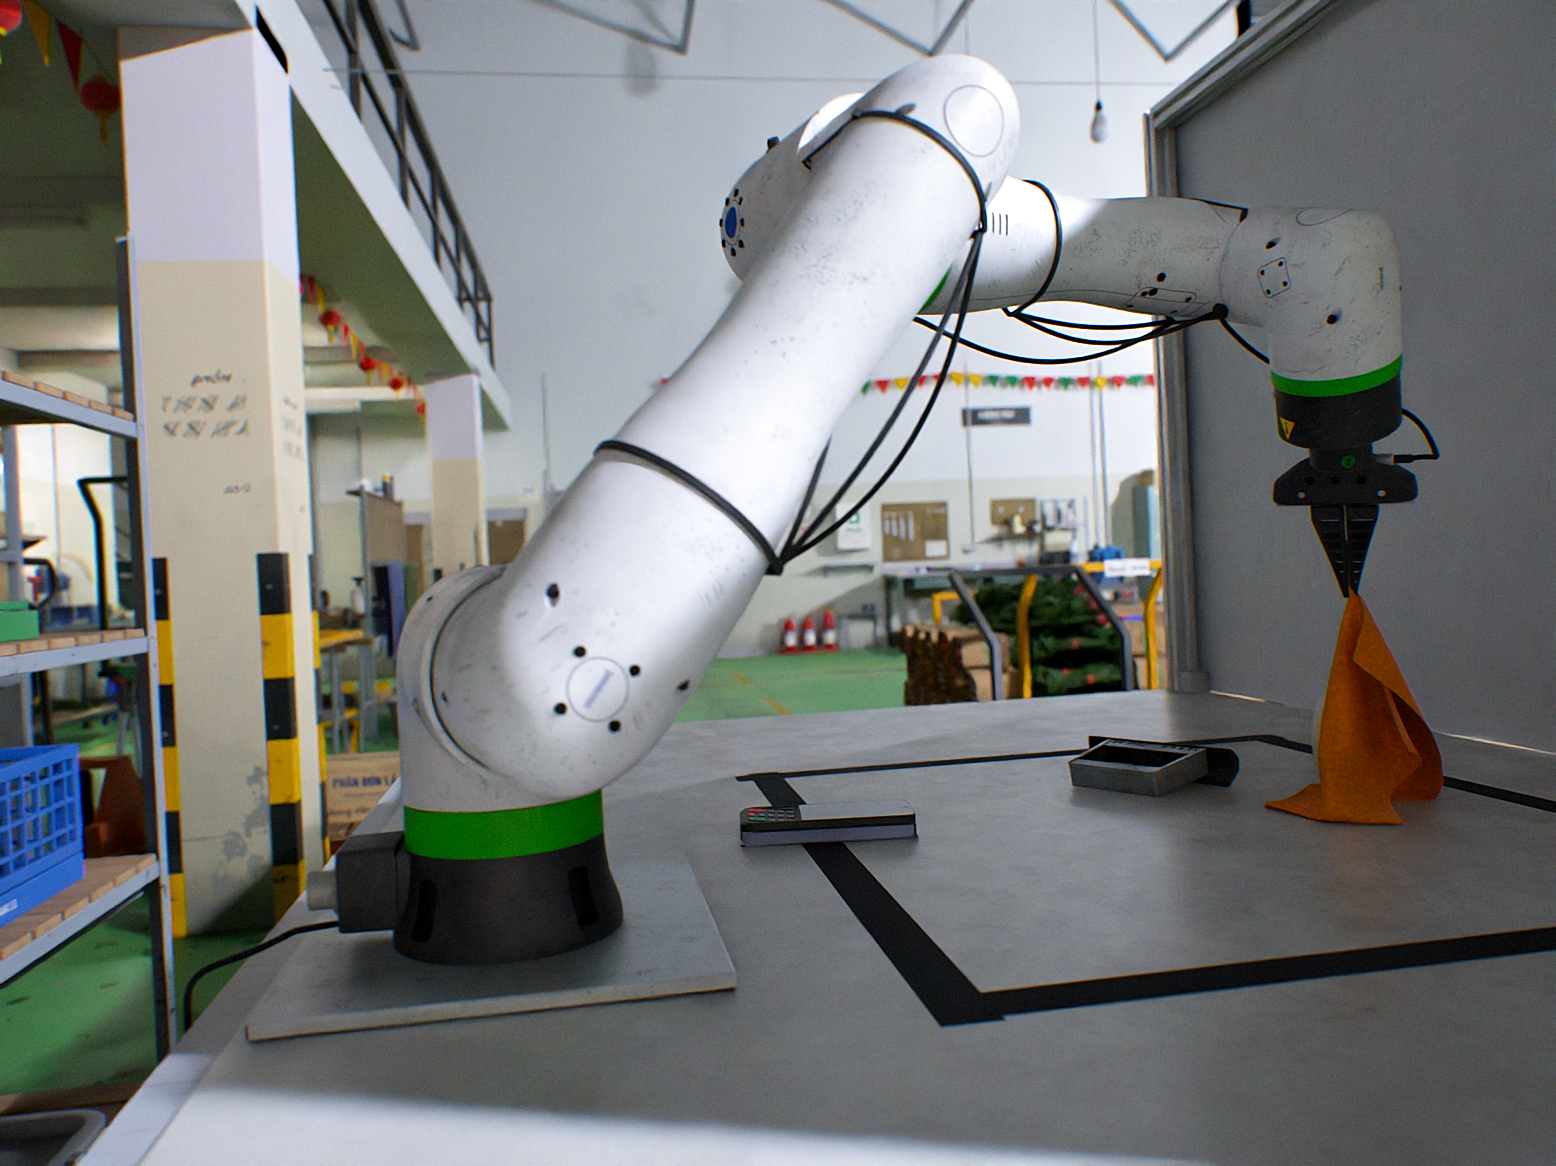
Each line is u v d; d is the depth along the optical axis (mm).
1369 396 994
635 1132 538
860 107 741
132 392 2237
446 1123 555
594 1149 524
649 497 625
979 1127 527
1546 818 1044
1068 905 853
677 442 639
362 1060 633
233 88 3601
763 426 653
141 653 2240
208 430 3593
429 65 13592
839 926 828
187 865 3588
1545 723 1355
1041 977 710
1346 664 1112
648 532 619
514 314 13736
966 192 716
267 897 3622
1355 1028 615
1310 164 1731
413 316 7607
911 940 790
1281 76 1789
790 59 14190
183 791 3586
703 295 14049
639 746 627
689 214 14022
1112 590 12447
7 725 3336
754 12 14126
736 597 650
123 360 2234
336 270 6412
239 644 3608
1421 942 740
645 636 612
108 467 10818
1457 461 1471
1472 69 1423
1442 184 1475
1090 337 14739
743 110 14111
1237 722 1691
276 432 3632
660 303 13977
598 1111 560
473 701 610
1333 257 945
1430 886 858
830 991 703
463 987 709
